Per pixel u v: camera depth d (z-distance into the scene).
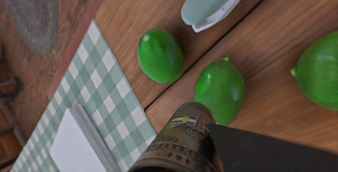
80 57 0.320
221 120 0.161
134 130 0.290
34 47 1.817
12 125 2.390
